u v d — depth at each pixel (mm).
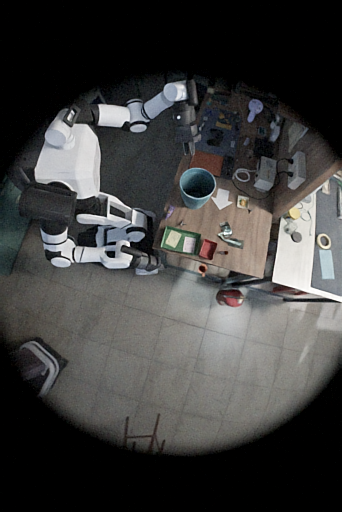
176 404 1421
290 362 1513
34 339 1388
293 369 1499
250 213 980
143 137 1970
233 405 1427
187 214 967
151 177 1855
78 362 1466
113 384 1440
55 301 1568
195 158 1034
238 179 1021
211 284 1644
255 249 938
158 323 1560
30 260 1638
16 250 1557
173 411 1407
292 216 909
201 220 962
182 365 1493
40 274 1614
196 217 965
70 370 1447
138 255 786
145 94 2151
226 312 1596
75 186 530
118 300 1590
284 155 980
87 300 1581
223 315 1590
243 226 963
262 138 1104
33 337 1490
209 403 1429
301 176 705
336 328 1583
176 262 1503
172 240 932
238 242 940
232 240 941
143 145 1944
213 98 1166
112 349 1502
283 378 1482
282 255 936
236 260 922
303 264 929
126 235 1232
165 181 1849
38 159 461
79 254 718
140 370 1474
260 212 984
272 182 940
